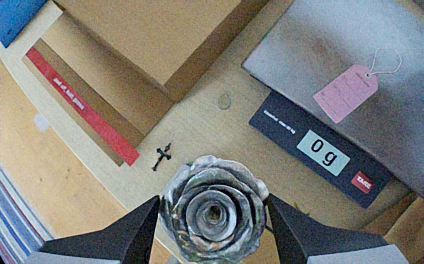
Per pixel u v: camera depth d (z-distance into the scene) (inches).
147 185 11.82
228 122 12.22
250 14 13.01
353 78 10.48
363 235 3.27
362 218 10.43
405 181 9.26
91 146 12.64
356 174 10.08
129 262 3.17
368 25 11.16
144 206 4.62
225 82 12.79
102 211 45.87
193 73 12.06
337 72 10.69
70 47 14.41
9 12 15.99
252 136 11.92
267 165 11.50
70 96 13.41
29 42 15.14
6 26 15.56
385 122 9.90
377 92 10.27
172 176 11.81
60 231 45.57
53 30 15.00
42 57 14.45
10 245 45.49
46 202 47.42
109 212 45.69
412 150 9.46
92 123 12.83
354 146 10.21
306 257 2.97
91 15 11.62
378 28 11.07
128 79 13.33
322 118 10.27
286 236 3.83
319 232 3.48
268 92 12.42
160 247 43.18
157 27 10.95
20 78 14.42
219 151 11.89
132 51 10.75
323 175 10.51
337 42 11.07
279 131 11.07
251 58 11.27
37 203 47.55
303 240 3.29
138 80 13.25
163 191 10.74
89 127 12.84
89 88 13.46
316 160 10.59
